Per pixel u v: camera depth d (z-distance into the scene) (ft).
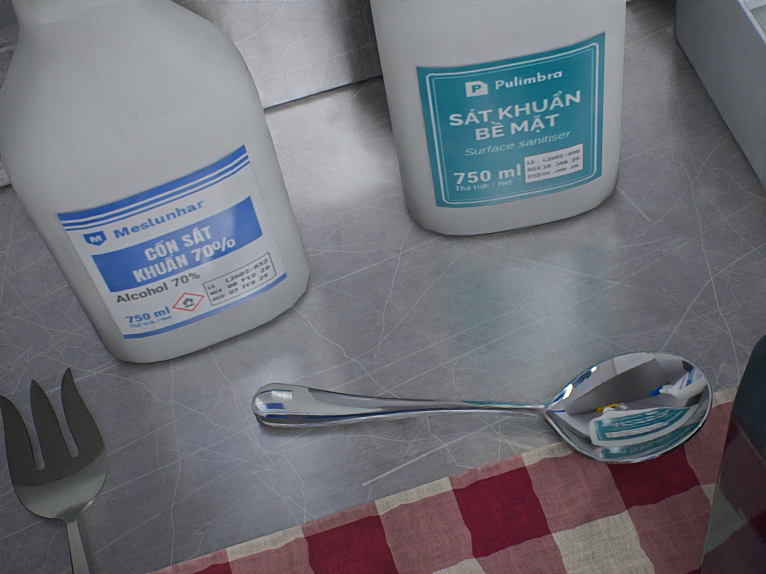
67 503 1.665
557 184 1.750
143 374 1.769
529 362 1.714
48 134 1.419
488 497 1.613
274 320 1.794
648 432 1.613
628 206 1.833
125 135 1.434
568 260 1.795
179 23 1.441
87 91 1.394
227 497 1.655
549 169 1.721
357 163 1.929
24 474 1.695
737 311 1.722
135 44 1.385
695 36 1.908
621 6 1.551
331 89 2.009
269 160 1.582
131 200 1.493
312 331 1.777
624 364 1.671
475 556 1.573
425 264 1.817
